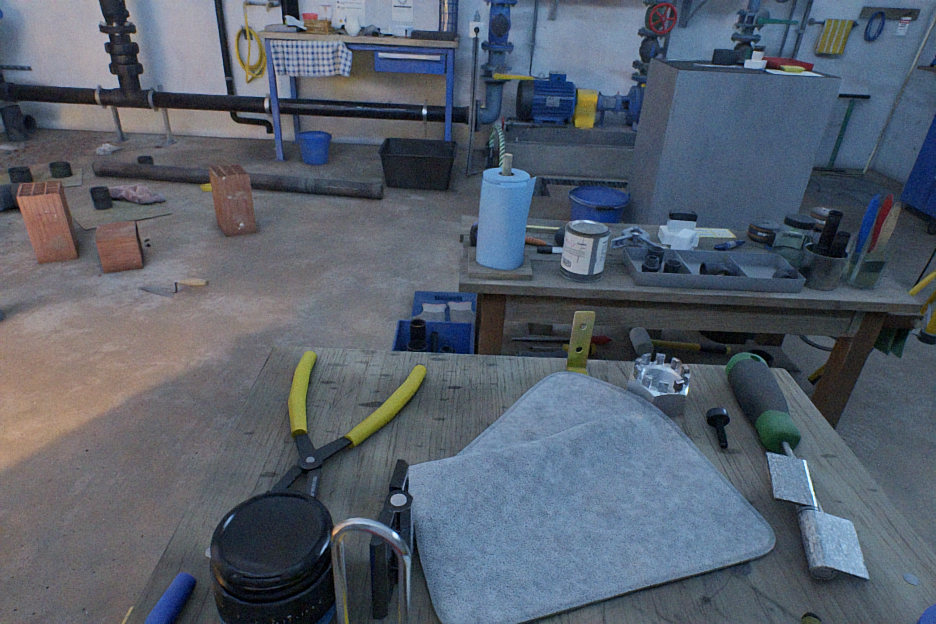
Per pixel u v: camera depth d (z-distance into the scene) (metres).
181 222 3.099
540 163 4.153
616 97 4.127
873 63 4.389
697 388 0.525
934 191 3.372
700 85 2.542
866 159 4.734
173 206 3.299
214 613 0.321
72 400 1.808
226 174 2.859
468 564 0.352
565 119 4.193
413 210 3.426
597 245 1.441
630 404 0.489
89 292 2.400
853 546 0.362
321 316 2.320
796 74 2.540
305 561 0.288
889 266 3.032
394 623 0.321
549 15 4.249
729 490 0.414
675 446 0.451
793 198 2.781
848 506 0.411
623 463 0.432
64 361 1.981
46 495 1.484
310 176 3.902
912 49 4.341
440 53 3.841
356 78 4.473
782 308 1.511
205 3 4.237
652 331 2.179
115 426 1.716
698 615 0.334
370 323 2.292
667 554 0.365
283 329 2.223
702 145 2.666
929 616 0.318
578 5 4.222
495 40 3.936
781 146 2.665
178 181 3.654
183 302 2.365
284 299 2.426
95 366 1.965
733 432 0.474
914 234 3.472
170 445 1.659
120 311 2.282
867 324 1.531
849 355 1.578
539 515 0.386
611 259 1.626
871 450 1.781
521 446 0.423
